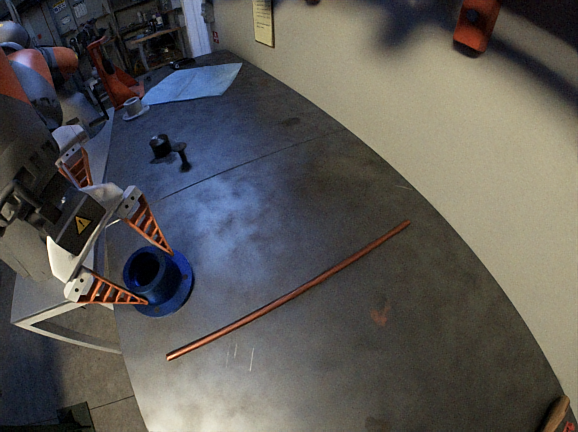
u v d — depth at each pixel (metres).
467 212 0.320
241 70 0.728
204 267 0.313
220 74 0.692
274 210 0.366
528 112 0.167
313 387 0.227
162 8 2.629
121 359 0.964
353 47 0.374
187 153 0.456
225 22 0.835
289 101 0.569
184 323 0.269
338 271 0.301
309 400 0.218
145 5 2.576
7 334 0.908
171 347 0.251
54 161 0.139
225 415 0.208
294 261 0.317
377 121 0.426
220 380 0.231
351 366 0.238
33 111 0.113
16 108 0.092
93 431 0.701
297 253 0.323
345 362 0.241
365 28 0.322
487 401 0.186
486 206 0.282
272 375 0.236
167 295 0.274
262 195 0.383
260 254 0.323
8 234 0.315
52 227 0.118
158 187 0.403
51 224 0.120
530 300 0.236
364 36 0.336
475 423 0.173
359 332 0.260
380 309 0.275
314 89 0.560
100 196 0.188
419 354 0.238
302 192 0.386
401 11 0.245
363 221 0.351
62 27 1.982
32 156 0.111
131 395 0.863
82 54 2.286
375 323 0.265
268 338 0.260
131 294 0.234
